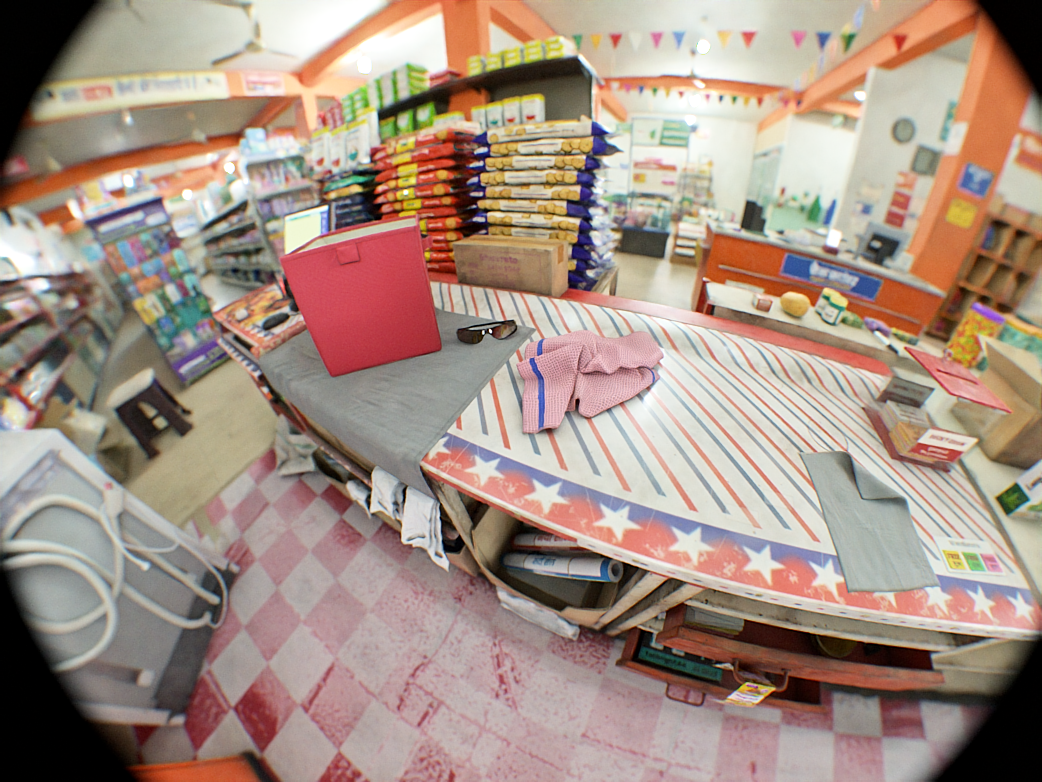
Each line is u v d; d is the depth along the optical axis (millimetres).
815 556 251
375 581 856
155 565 462
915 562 199
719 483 359
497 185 908
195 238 6467
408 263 516
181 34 1008
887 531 244
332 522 1028
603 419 473
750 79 3393
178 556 550
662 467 390
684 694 555
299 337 756
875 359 597
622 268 3628
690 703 419
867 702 370
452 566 927
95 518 327
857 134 1965
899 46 928
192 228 6273
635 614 491
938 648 167
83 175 1707
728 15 1870
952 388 242
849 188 2304
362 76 3414
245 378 1896
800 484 336
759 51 2428
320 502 1099
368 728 478
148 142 2350
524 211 917
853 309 1495
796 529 285
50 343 1441
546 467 402
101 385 1851
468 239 908
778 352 568
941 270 1249
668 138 3871
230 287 4752
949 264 1190
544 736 503
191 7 827
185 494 1006
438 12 1885
